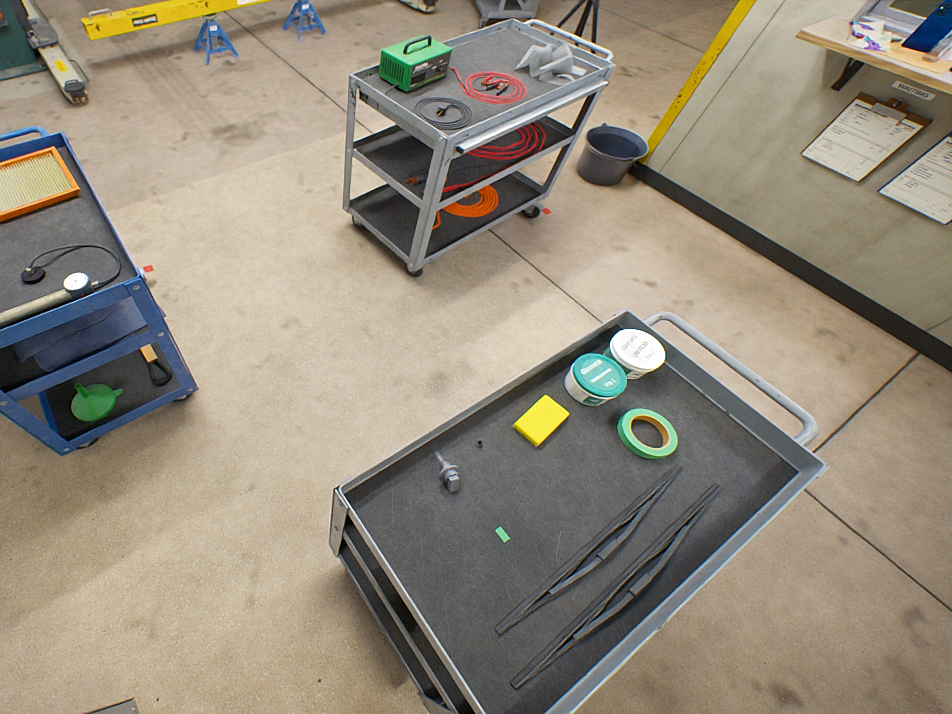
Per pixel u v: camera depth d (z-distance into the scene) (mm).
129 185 2724
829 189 2112
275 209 2615
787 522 1666
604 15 4191
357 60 3646
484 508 959
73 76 3216
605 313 2210
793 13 1961
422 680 1290
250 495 1700
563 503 966
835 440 1850
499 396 1110
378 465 969
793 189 2219
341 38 3866
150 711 1343
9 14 3254
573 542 923
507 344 2100
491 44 2101
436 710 1110
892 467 1788
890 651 1446
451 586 876
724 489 987
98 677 1387
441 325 2158
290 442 1820
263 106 3241
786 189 2241
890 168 1925
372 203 2460
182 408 1899
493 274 2347
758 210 2373
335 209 2621
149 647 1431
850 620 1493
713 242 2499
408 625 1060
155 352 1904
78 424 1718
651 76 3549
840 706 1367
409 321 2169
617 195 2720
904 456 1814
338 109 3229
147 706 1350
